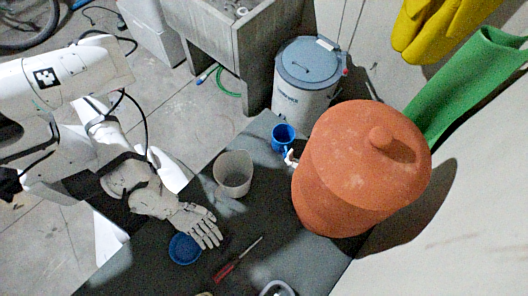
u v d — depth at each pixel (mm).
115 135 739
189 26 1602
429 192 695
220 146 2002
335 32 1671
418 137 576
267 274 879
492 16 1108
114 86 581
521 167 407
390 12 1364
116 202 1021
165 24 1936
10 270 1630
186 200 972
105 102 775
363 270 726
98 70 547
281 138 1079
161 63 2311
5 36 2391
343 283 808
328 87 1518
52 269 1636
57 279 1614
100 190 916
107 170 698
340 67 1561
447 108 905
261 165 1035
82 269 1639
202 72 2277
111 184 699
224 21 1337
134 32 2244
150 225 933
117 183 699
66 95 536
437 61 1353
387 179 526
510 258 301
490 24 1130
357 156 540
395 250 621
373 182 524
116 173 700
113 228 1186
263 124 1109
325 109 1781
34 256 1663
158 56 2253
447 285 364
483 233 374
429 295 384
